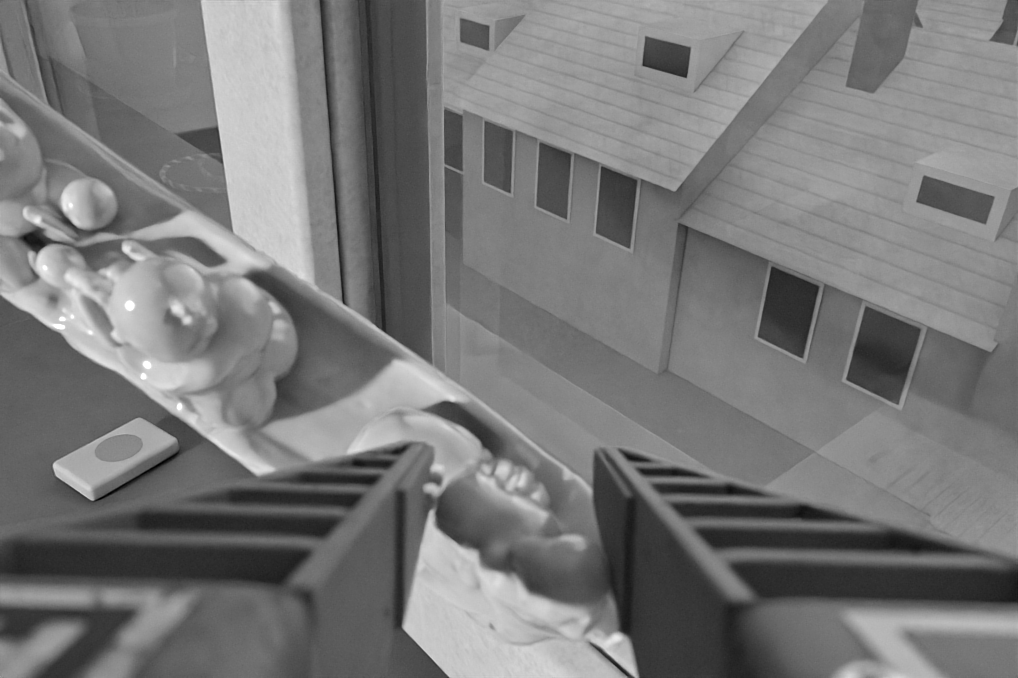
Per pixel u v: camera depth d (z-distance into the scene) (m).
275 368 0.156
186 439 0.544
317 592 0.057
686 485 0.102
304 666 0.053
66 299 0.161
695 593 0.065
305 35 0.309
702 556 0.066
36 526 0.070
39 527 0.070
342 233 0.355
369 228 0.361
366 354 0.163
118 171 0.166
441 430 0.146
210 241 0.166
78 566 0.067
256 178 0.355
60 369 0.605
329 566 0.061
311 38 0.311
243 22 0.321
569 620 0.108
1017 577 0.067
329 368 0.164
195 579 0.068
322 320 0.164
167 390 0.143
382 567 0.086
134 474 0.508
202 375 0.138
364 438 0.146
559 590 0.104
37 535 0.068
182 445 0.539
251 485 0.092
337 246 0.356
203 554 0.067
